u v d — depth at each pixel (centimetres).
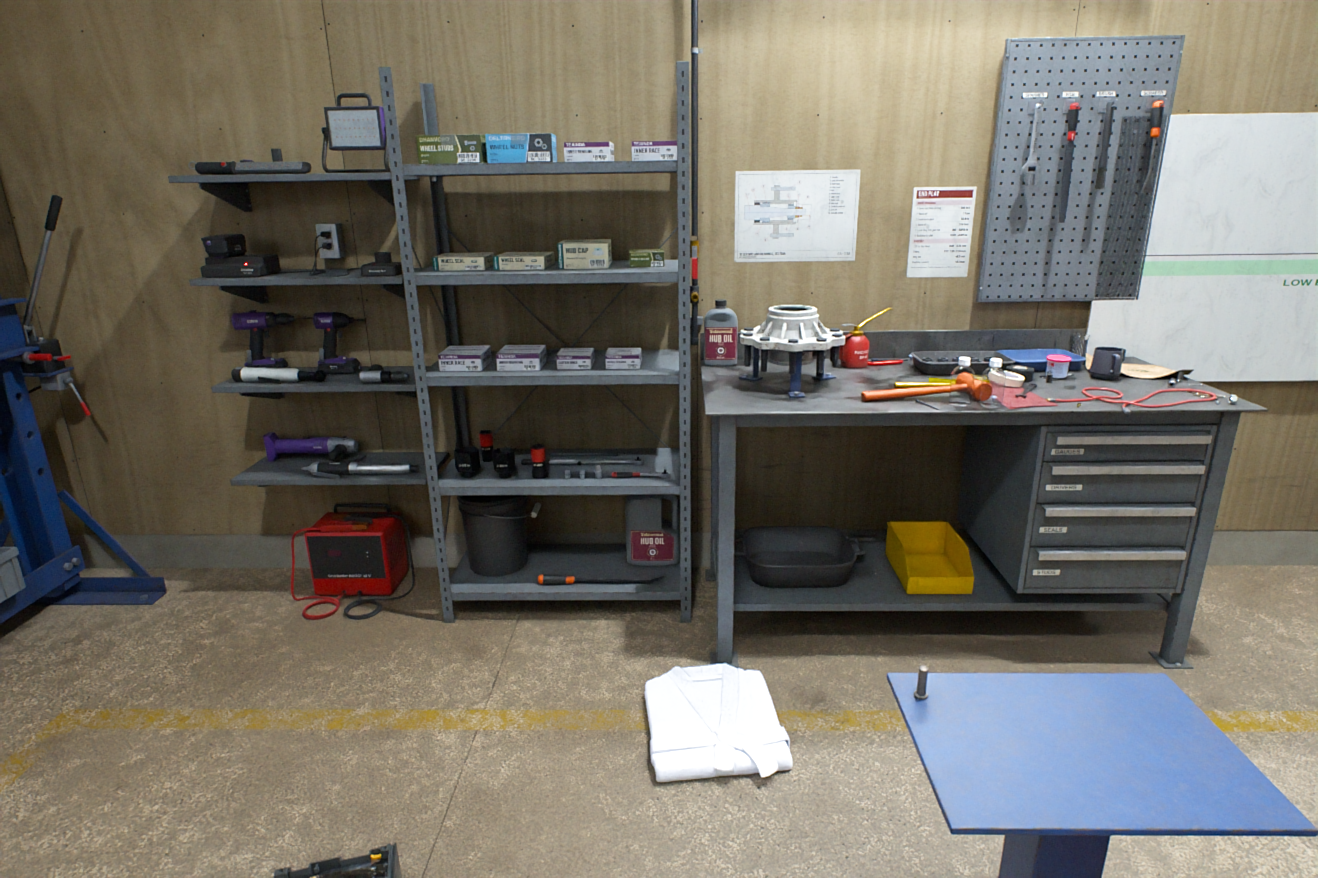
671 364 260.9
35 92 263.8
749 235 270.5
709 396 236.9
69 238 279.0
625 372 250.9
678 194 229.9
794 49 254.8
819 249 271.5
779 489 304.0
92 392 297.3
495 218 273.8
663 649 260.2
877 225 271.8
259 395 280.4
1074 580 239.5
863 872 175.6
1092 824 86.5
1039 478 229.2
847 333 280.9
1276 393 287.8
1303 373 281.2
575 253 247.4
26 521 290.5
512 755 213.1
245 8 254.3
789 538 283.9
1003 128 257.4
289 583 307.1
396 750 215.6
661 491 260.4
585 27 254.0
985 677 112.1
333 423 299.2
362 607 288.8
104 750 217.3
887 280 277.7
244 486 308.4
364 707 233.5
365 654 259.9
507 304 283.3
